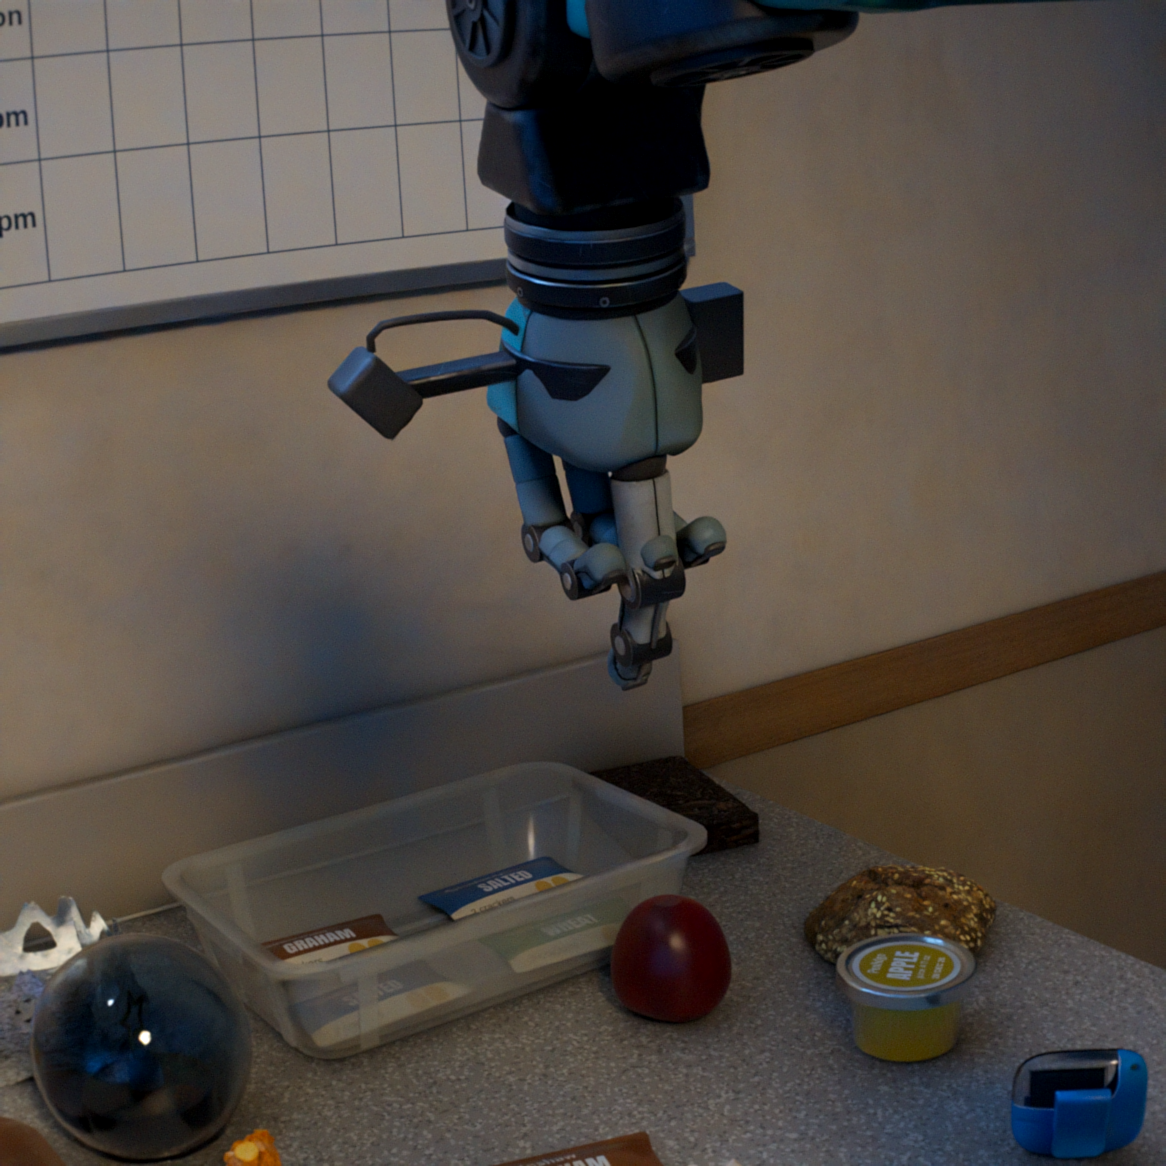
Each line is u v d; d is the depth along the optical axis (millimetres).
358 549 1250
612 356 575
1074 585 1670
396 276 1205
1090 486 1658
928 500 1543
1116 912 1801
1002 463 1586
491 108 559
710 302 612
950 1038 951
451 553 1292
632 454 584
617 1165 848
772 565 1459
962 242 1512
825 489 1475
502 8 517
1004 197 1531
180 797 1190
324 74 1156
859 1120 896
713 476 1409
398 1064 981
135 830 1176
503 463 1302
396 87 1187
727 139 1358
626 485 595
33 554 1119
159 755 1193
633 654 625
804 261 1421
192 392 1160
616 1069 965
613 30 464
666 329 582
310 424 1212
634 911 1014
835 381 1461
